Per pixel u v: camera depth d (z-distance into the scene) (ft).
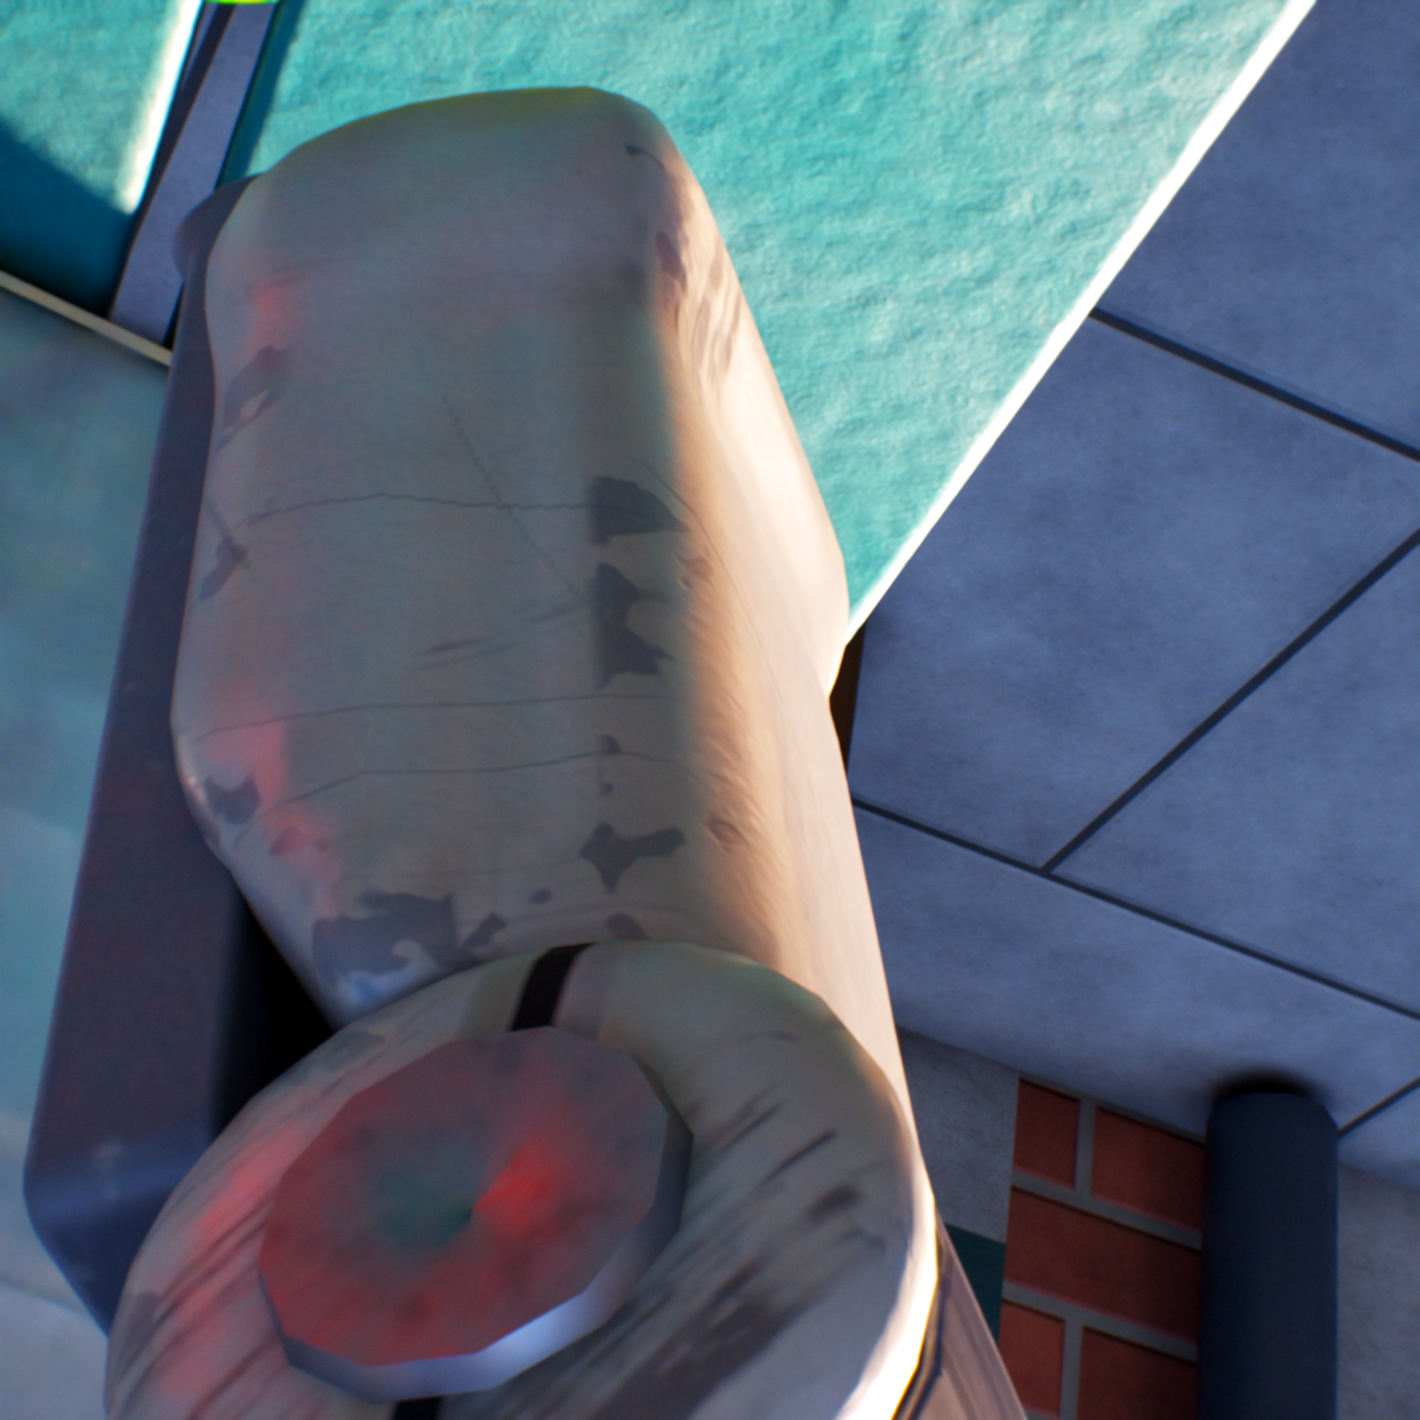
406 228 0.211
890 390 0.920
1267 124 3.861
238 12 3.953
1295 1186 5.633
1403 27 3.702
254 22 3.964
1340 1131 5.970
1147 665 4.824
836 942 0.169
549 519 0.182
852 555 0.988
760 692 0.179
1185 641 4.760
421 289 0.206
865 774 5.187
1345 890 5.270
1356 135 3.855
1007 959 5.617
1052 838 5.267
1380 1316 5.910
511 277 0.207
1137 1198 5.908
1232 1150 5.719
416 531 0.182
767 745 0.174
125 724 0.179
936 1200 5.699
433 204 0.213
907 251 0.870
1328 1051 5.725
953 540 4.637
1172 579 4.639
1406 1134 5.942
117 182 0.893
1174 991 5.626
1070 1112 5.947
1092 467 4.452
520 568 0.178
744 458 0.220
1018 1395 5.550
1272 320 4.149
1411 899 5.264
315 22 0.830
